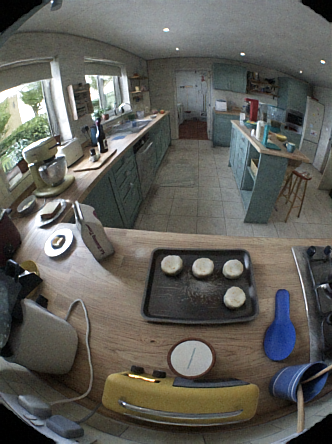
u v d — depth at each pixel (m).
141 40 1.375
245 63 2.418
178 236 0.574
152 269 0.475
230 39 1.229
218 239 0.553
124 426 0.102
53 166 0.746
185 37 1.355
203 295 0.412
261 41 0.993
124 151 1.314
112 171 1.226
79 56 0.923
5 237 0.454
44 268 0.477
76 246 0.557
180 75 5.156
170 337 0.333
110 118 2.036
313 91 2.199
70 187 0.899
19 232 0.587
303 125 2.701
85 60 1.082
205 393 0.138
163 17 0.716
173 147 3.771
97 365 0.262
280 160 1.255
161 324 0.360
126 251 0.537
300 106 2.397
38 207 0.778
